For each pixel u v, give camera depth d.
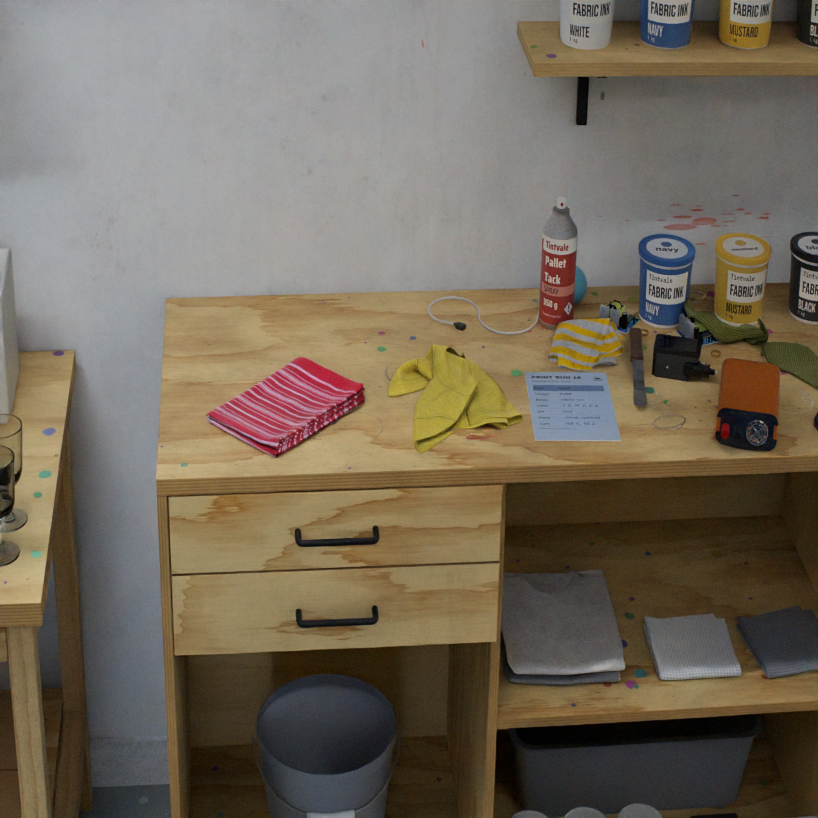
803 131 3.406
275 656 3.677
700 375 3.149
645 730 3.727
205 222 3.356
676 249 3.313
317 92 3.285
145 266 3.376
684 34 3.165
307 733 3.516
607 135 3.371
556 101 3.337
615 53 3.143
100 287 3.383
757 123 3.391
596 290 3.448
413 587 2.990
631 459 2.950
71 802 3.401
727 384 3.029
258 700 3.712
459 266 3.439
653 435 3.014
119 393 3.466
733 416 2.966
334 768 3.547
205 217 3.352
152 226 3.348
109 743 3.743
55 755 3.481
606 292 3.442
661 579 3.477
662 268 3.279
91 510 3.553
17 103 3.235
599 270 3.471
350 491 2.912
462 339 3.274
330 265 3.413
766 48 3.191
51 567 3.591
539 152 3.370
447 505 2.939
